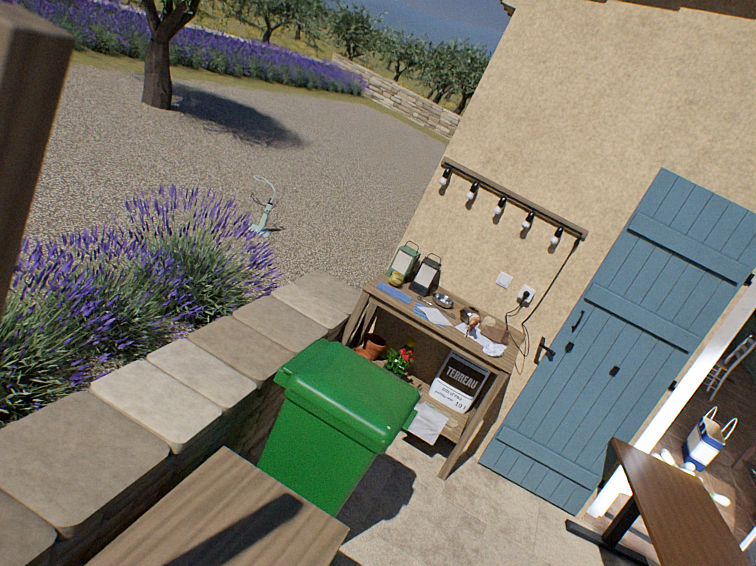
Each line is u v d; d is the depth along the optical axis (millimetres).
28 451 1933
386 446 2428
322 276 4201
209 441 2556
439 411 3941
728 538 3359
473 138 3847
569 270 3840
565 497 4096
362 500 3370
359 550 3041
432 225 4040
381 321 4289
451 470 3989
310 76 17915
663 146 3541
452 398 4074
